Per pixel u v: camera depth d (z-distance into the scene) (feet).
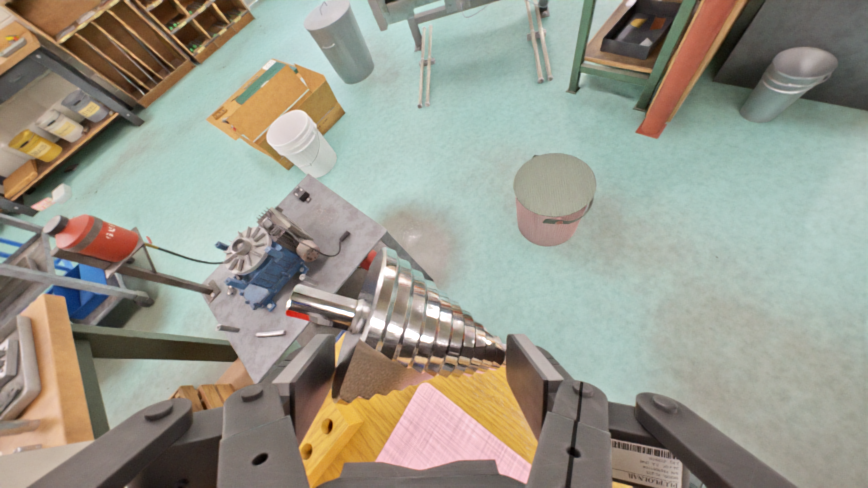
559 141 5.281
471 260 4.728
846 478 2.723
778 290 3.475
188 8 11.274
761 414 3.059
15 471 1.318
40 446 1.823
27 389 1.985
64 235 2.156
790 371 3.142
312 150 6.041
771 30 4.057
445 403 1.252
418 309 0.318
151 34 11.062
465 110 6.309
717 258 3.793
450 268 4.768
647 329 3.662
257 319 2.998
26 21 8.478
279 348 2.778
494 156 5.538
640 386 3.434
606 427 0.211
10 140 9.881
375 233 3.069
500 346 0.405
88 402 2.312
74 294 6.209
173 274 6.566
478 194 5.256
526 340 0.366
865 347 3.066
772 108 4.163
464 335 0.361
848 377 3.005
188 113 9.998
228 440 0.173
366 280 0.416
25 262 5.419
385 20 4.987
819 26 3.762
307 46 9.757
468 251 4.814
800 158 4.048
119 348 3.013
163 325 5.962
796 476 2.811
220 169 7.924
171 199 7.935
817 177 3.888
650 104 5.098
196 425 0.228
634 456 0.226
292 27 10.786
